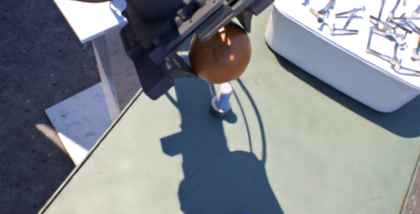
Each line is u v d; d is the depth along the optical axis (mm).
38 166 1273
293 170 573
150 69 289
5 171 1254
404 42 567
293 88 640
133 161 552
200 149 572
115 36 813
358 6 609
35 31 1514
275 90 634
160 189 538
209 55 362
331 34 569
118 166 547
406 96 573
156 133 576
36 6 1570
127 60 912
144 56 306
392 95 581
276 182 562
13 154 1282
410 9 615
